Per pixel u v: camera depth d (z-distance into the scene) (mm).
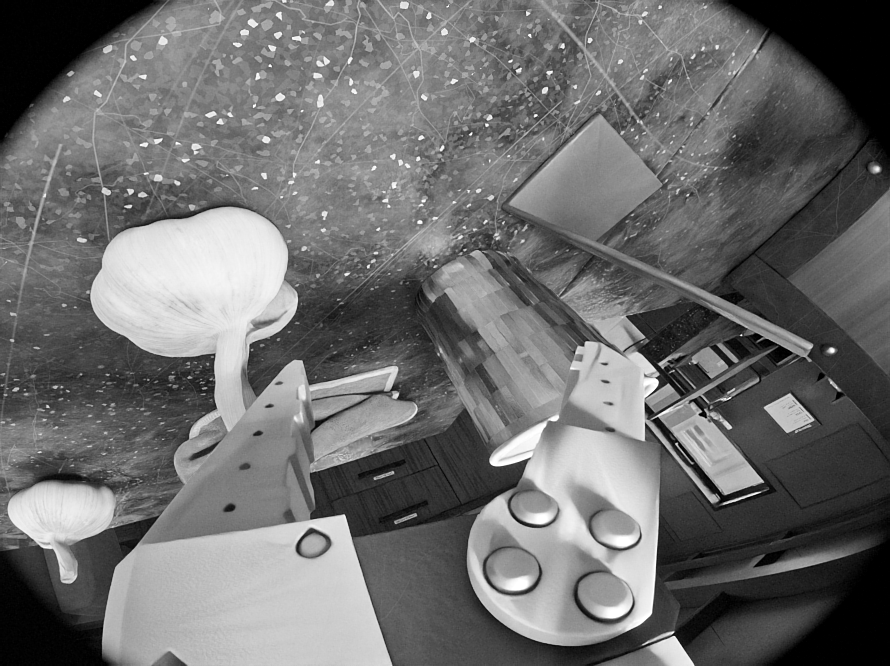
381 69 104
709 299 121
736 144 199
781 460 4821
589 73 129
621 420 82
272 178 120
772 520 5025
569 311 176
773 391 4764
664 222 244
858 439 4025
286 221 136
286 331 188
